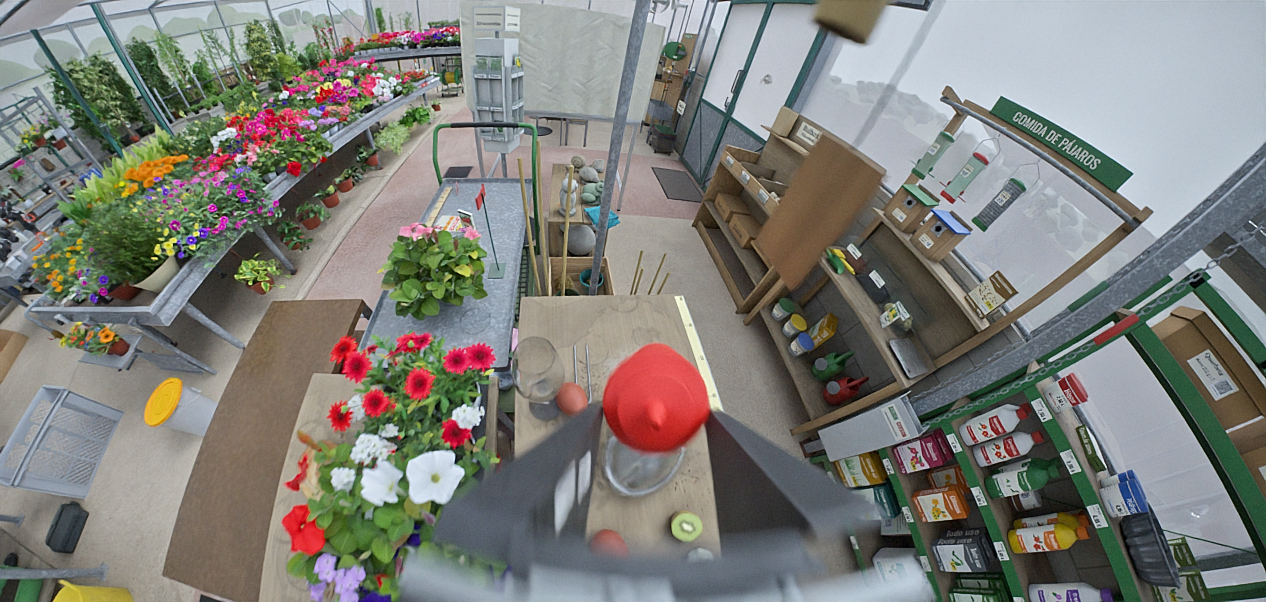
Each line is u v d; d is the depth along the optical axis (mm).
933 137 919
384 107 2095
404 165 2439
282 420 545
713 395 587
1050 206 467
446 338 732
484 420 468
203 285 947
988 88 592
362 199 1950
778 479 55
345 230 1644
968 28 566
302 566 151
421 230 621
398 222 1862
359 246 1617
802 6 1372
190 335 735
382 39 3140
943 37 695
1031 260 565
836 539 1005
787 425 1440
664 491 438
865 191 88
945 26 662
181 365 557
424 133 2975
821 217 112
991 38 493
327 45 3626
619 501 414
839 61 1352
